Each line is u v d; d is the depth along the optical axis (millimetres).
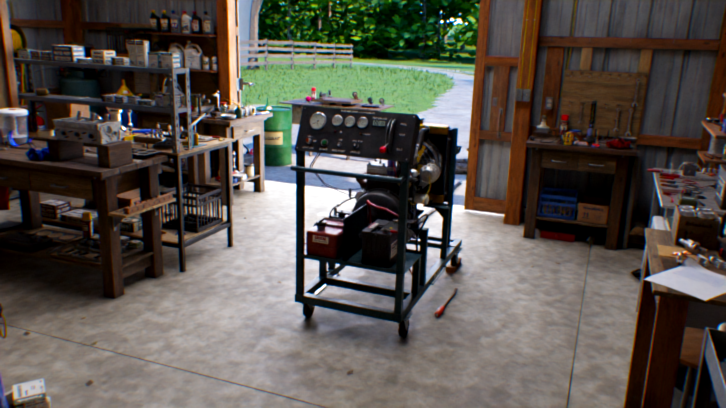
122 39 6810
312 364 3307
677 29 5181
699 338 2390
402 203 3307
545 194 5695
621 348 3591
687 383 2273
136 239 4595
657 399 2194
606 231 5321
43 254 4215
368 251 3498
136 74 7268
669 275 2240
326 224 3611
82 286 4212
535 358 3444
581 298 4261
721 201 3346
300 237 3594
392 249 3495
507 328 3786
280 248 5050
